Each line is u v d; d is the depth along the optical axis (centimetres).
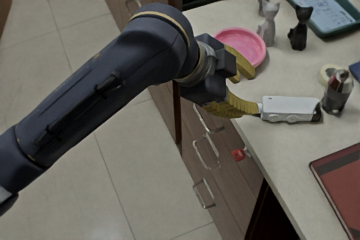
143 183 161.2
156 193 158.8
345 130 83.3
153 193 158.8
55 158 60.1
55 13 216.6
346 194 73.5
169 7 54.0
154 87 161.7
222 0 115.7
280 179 77.4
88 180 161.9
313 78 91.0
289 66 92.9
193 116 122.2
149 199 157.4
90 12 216.2
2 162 57.2
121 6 170.1
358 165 76.7
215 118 103.0
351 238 70.0
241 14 102.5
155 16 52.8
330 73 91.3
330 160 77.5
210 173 126.4
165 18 52.7
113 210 154.9
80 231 150.1
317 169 76.5
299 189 76.2
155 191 159.3
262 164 79.3
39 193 158.6
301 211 73.7
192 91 61.3
